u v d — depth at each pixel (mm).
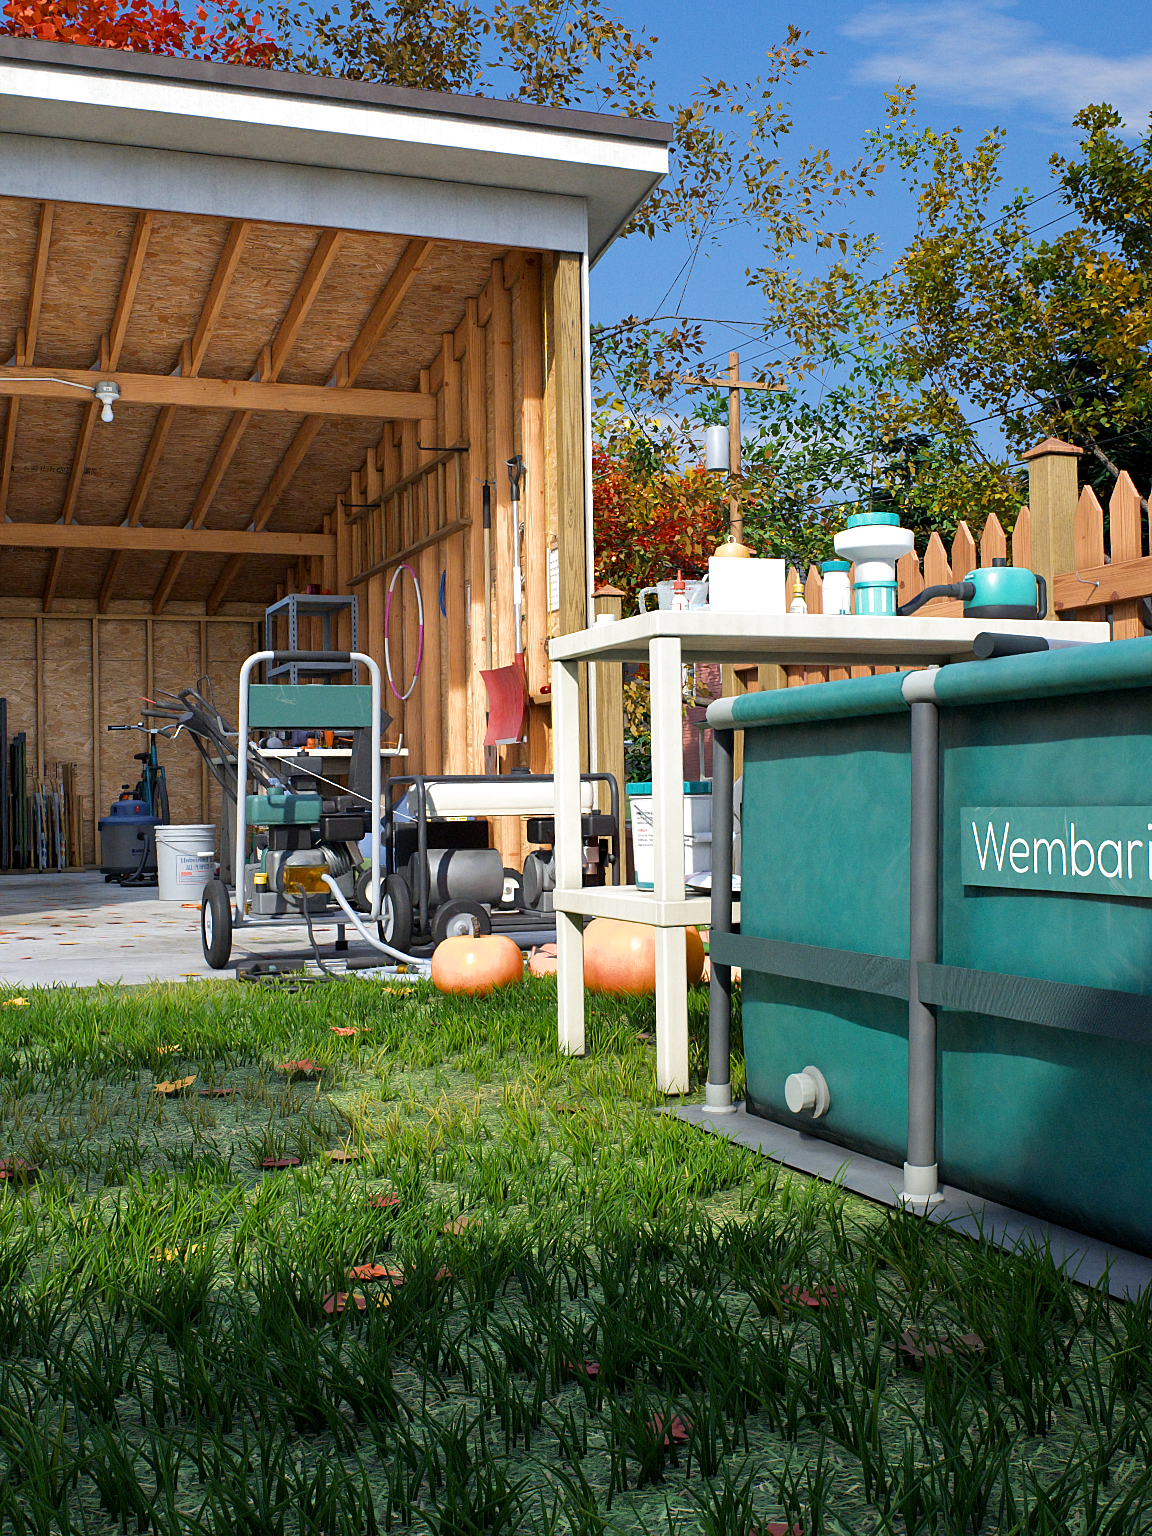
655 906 2626
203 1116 2452
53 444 9763
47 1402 1178
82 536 10770
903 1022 1994
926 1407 1215
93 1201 1865
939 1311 1374
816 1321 1478
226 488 10718
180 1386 1271
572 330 7102
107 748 12858
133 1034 3077
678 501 23612
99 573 12252
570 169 6888
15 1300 1576
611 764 6953
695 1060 2861
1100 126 24087
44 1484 1085
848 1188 1981
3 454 9770
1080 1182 1687
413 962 4662
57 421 9435
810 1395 1293
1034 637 1840
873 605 2834
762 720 2262
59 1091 2753
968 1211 1826
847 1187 1952
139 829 10317
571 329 7101
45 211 6906
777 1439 1205
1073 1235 1715
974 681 1788
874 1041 2052
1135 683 1567
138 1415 1271
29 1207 1948
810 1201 1790
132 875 11127
